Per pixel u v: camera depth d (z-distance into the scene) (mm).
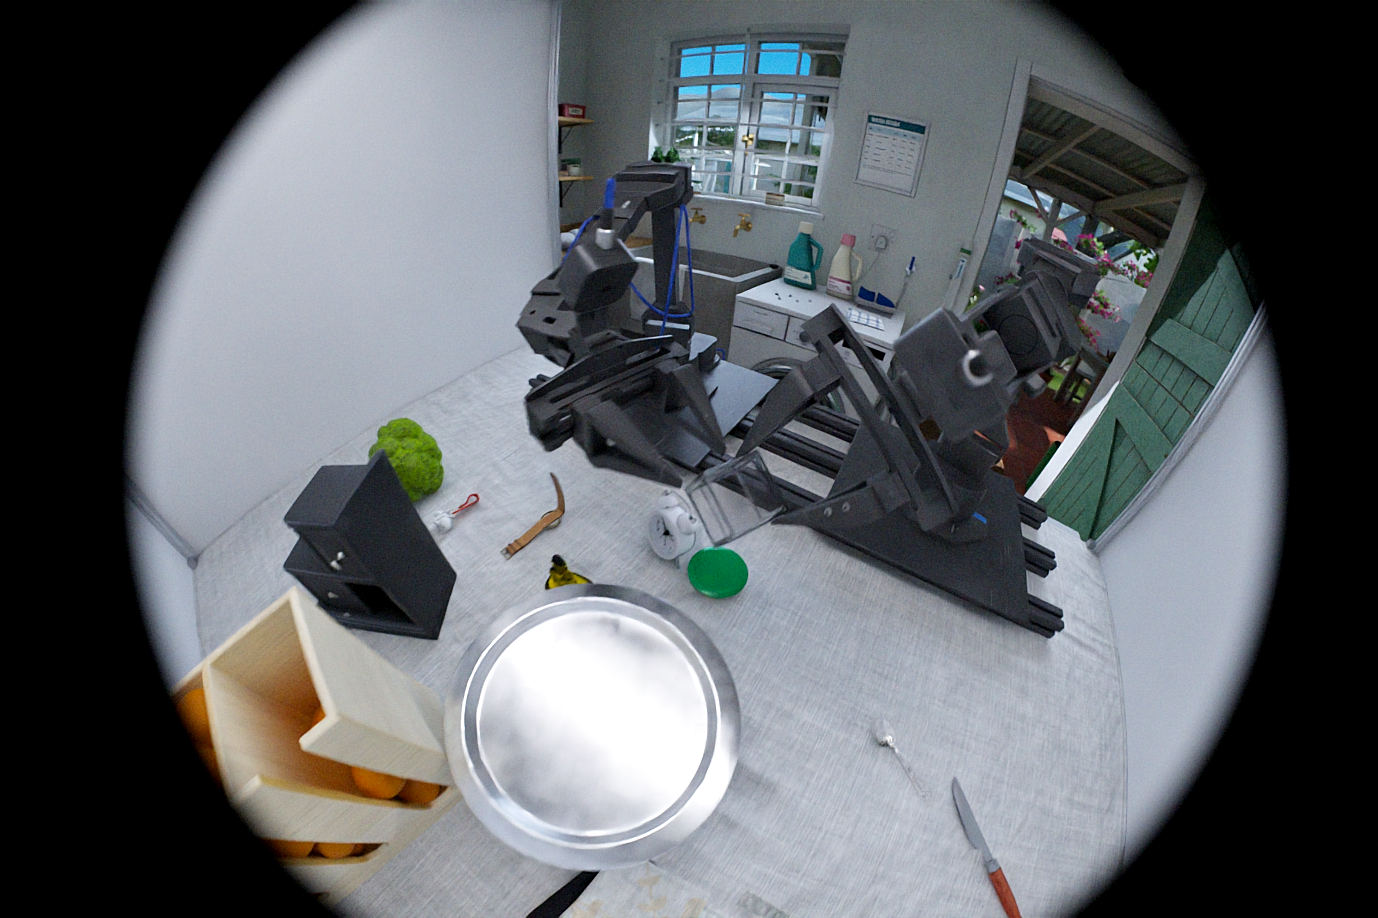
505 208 745
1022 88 681
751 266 1722
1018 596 450
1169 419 705
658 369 300
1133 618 395
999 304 177
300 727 164
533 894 199
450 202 618
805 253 1411
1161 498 418
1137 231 1936
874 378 228
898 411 208
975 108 843
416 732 205
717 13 1001
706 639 333
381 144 414
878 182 1238
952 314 128
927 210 1207
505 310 903
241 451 410
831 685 402
